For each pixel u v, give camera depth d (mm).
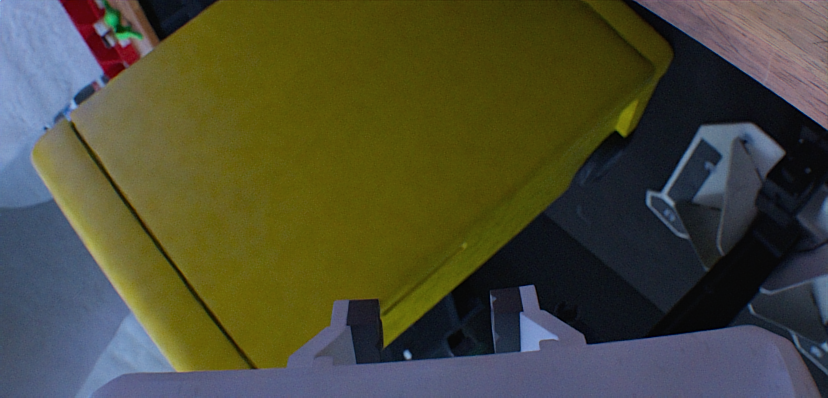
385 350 4412
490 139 1788
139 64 1877
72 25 3123
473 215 1724
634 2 1905
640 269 2824
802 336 2161
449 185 1749
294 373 226
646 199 2478
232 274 1682
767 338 214
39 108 3162
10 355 3785
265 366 1609
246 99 1835
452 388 214
